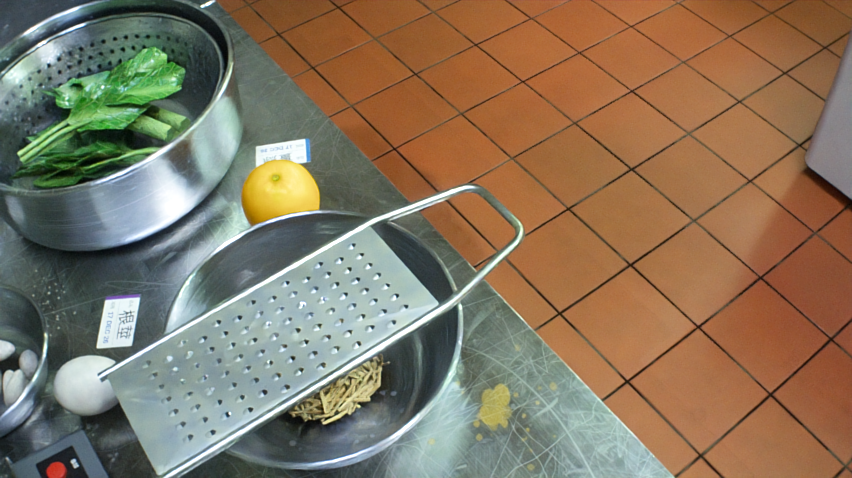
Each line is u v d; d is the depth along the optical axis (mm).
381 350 521
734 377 1522
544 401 575
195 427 489
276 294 550
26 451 561
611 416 565
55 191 591
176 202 661
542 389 582
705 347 1568
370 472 547
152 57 717
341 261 626
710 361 1548
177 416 494
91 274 665
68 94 718
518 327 616
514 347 605
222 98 666
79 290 655
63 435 570
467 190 605
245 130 768
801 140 1923
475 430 564
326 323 534
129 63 709
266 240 606
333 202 704
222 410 496
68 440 550
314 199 650
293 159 739
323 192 712
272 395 501
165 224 669
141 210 641
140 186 623
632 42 2182
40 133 733
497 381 587
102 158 688
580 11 2280
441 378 525
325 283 555
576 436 557
